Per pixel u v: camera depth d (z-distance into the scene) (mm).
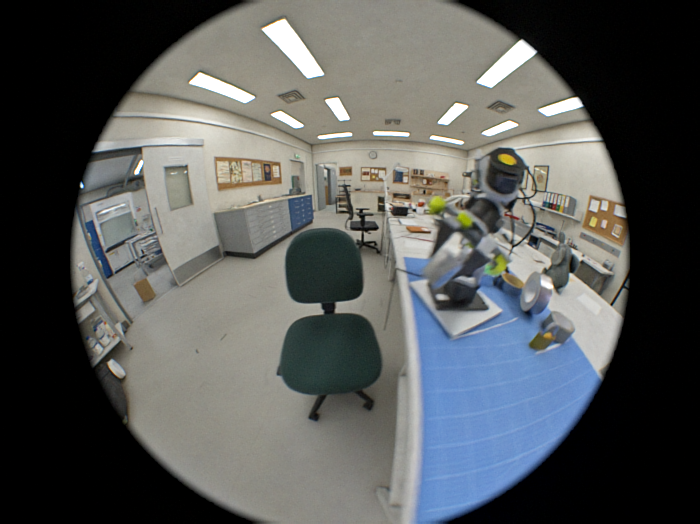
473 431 110
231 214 2056
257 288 1657
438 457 92
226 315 1222
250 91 1361
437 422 144
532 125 1125
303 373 489
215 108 1394
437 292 417
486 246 178
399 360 915
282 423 523
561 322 193
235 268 2084
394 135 4248
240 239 2241
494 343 251
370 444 448
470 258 182
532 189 1794
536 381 127
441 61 804
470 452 81
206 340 918
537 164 1486
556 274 352
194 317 1111
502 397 139
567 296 293
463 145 3842
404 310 401
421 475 73
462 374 210
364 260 2297
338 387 455
